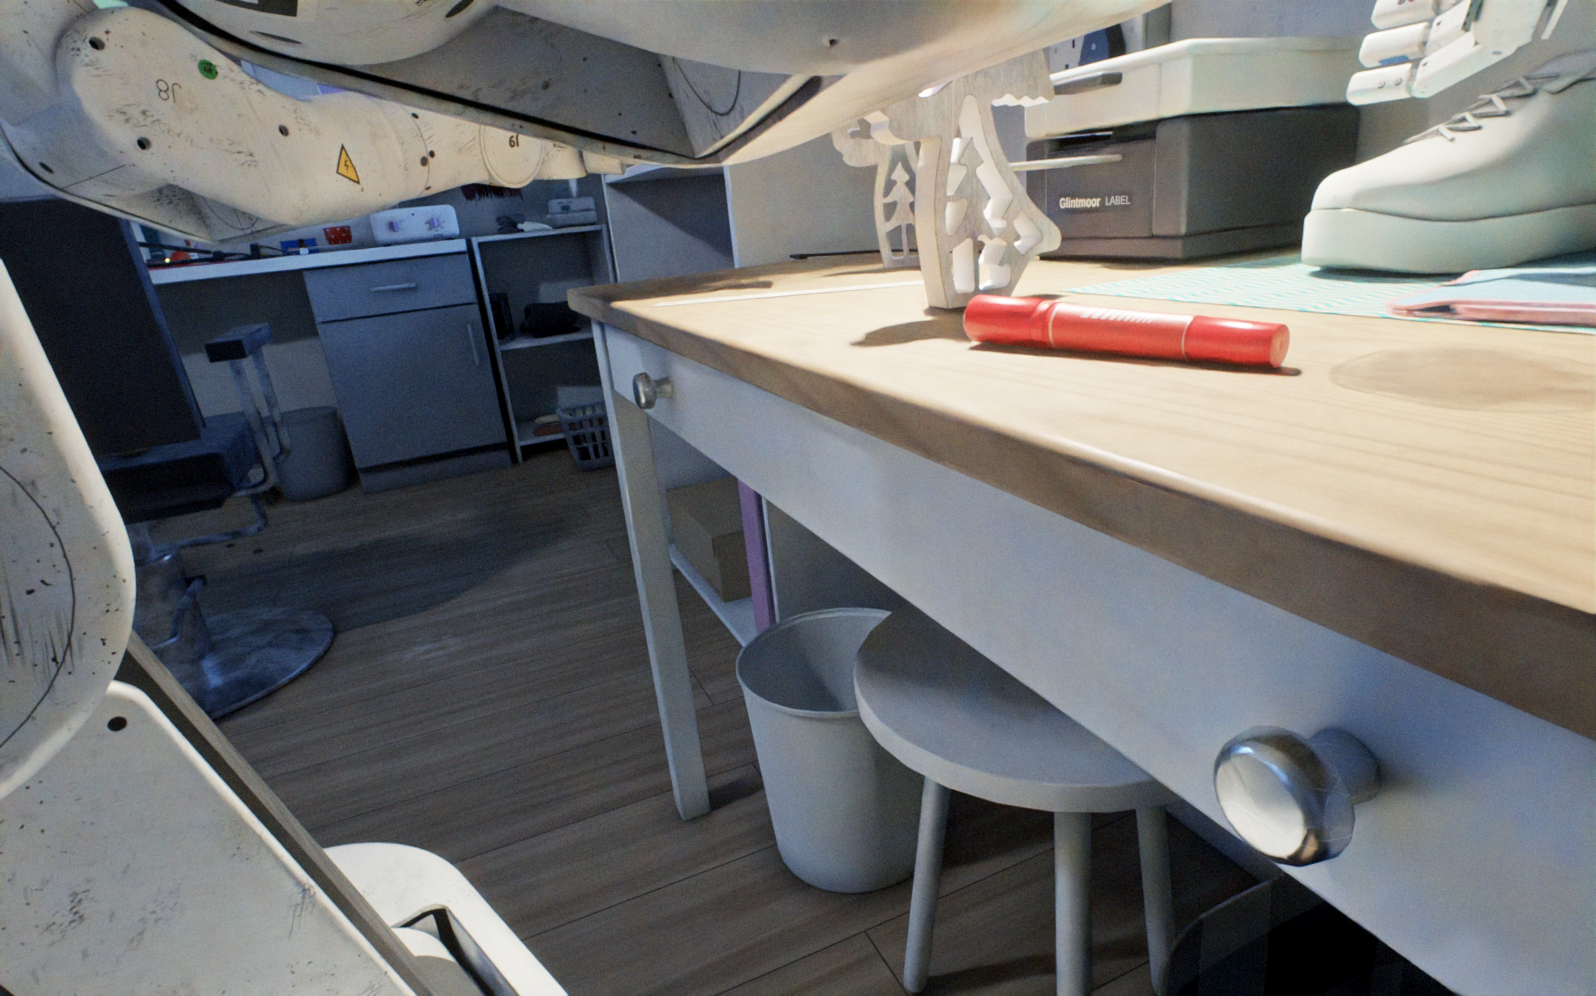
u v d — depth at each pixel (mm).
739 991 953
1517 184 478
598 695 1580
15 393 247
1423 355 307
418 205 3153
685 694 1171
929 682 678
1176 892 1027
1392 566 165
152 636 1716
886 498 419
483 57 178
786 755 1011
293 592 2191
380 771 1413
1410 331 352
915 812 1056
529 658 1740
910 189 1232
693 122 181
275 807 403
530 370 3451
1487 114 499
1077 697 312
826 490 487
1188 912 998
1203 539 207
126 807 330
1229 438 238
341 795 1360
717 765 1349
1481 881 189
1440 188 468
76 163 502
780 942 1012
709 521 1774
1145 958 945
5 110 491
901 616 787
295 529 2687
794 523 1306
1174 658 262
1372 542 170
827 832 1035
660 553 1100
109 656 276
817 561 1341
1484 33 367
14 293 249
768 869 1126
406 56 172
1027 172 788
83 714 275
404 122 653
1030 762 573
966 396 314
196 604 1782
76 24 461
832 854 1049
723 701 1523
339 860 647
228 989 367
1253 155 654
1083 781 550
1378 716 204
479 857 1197
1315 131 673
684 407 735
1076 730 601
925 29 102
